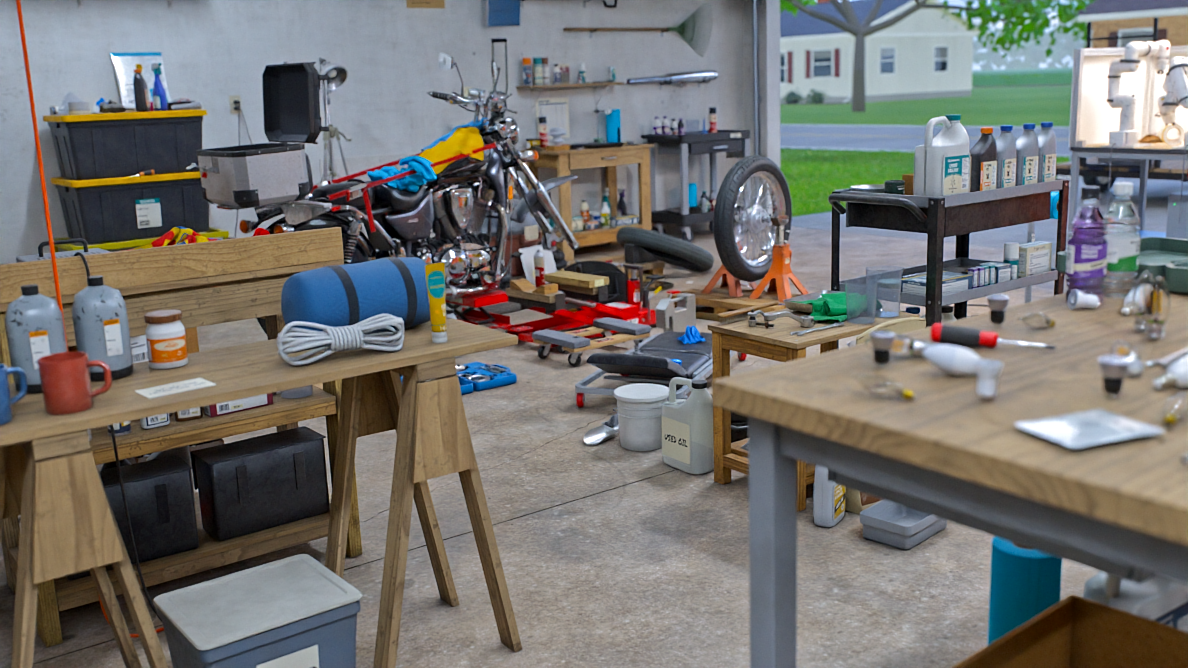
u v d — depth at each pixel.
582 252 8.732
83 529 1.979
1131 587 1.893
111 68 6.703
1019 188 3.936
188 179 6.518
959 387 1.512
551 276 5.818
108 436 2.780
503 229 6.133
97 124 6.183
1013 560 1.862
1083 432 1.263
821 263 7.819
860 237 8.985
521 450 4.052
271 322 3.378
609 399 4.662
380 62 7.723
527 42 8.403
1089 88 6.709
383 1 7.671
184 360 2.317
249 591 2.421
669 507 3.461
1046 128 4.074
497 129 6.079
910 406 1.435
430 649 2.639
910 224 3.858
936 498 1.368
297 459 3.076
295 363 2.261
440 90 8.029
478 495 2.484
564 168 8.168
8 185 6.466
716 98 9.608
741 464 3.550
